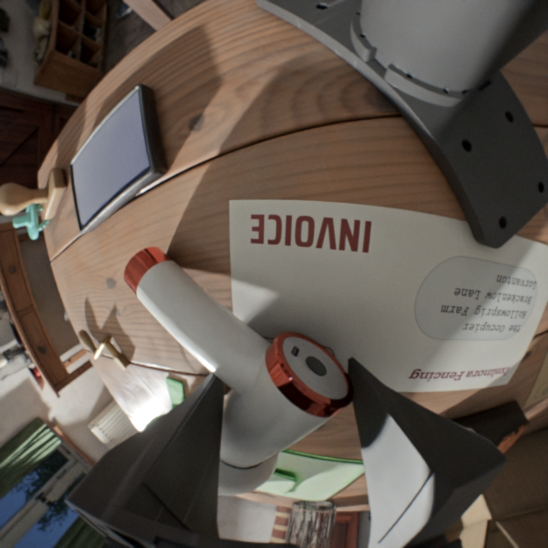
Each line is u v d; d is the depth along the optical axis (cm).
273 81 7.4
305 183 8.8
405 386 10.5
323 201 8.9
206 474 5.7
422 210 7.8
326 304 10.2
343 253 9.2
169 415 5.9
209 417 7.3
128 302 14.6
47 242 17.6
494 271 7.2
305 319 10.7
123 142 9.1
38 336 55.5
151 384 17.9
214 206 10.2
